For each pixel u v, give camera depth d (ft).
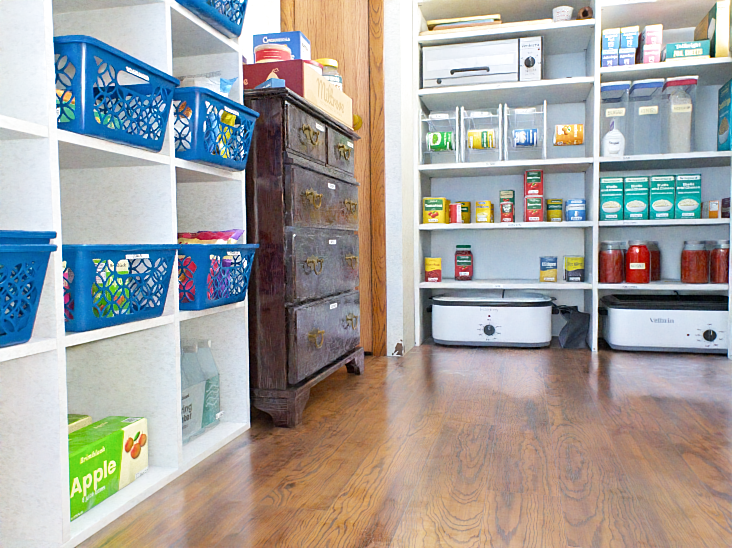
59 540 2.947
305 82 5.272
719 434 4.654
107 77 3.892
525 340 8.416
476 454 4.246
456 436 4.644
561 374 6.790
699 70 8.034
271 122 4.843
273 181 4.864
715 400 5.641
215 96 3.983
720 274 7.871
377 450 4.348
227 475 3.912
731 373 6.779
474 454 4.246
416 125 8.641
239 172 4.782
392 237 7.937
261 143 4.873
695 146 8.918
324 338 5.638
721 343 7.827
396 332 7.987
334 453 4.296
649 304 7.998
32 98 2.862
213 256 4.048
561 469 3.955
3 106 2.903
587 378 6.580
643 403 5.550
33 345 2.763
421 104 8.964
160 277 3.605
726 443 4.448
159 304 3.746
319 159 5.627
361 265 8.059
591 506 3.403
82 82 2.971
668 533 3.089
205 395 4.570
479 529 3.139
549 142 9.401
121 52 3.137
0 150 2.919
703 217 8.205
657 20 8.549
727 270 7.838
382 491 3.629
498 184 9.616
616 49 8.008
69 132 2.979
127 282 3.525
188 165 4.023
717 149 8.524
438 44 8.760
